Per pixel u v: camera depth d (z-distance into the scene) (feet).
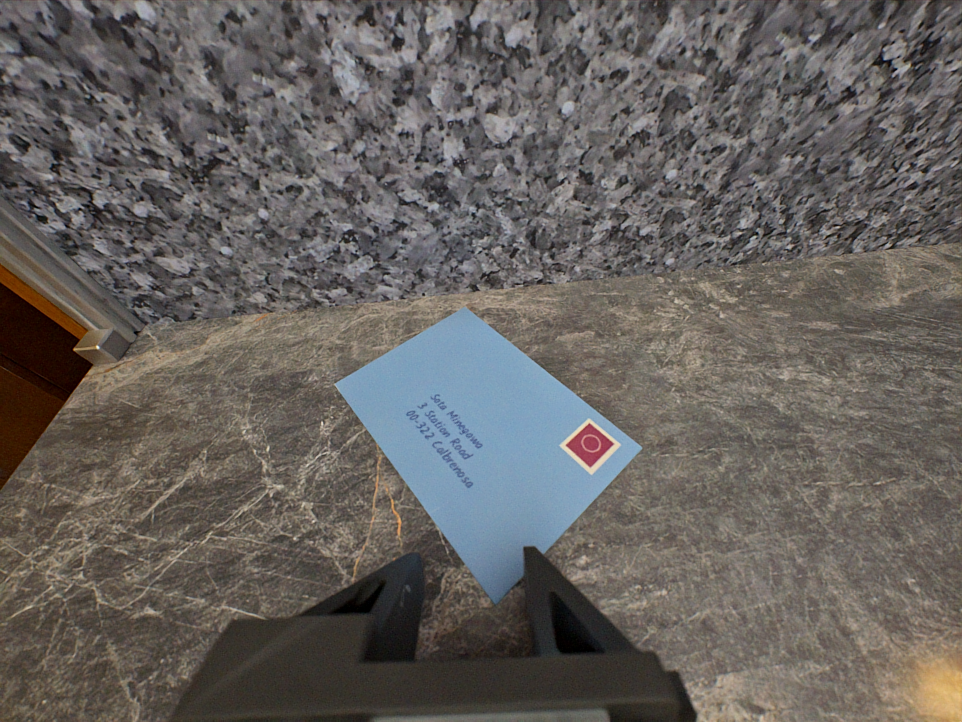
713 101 0.664
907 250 1.014
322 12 0.512
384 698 0.195
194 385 0.784
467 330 0.851
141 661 0.485
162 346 0.864
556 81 0.610
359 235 0.789
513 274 0.927
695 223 0.871
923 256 0.994
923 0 0.584
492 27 0.547
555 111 0.646
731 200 0.833
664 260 0.951
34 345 2.008
